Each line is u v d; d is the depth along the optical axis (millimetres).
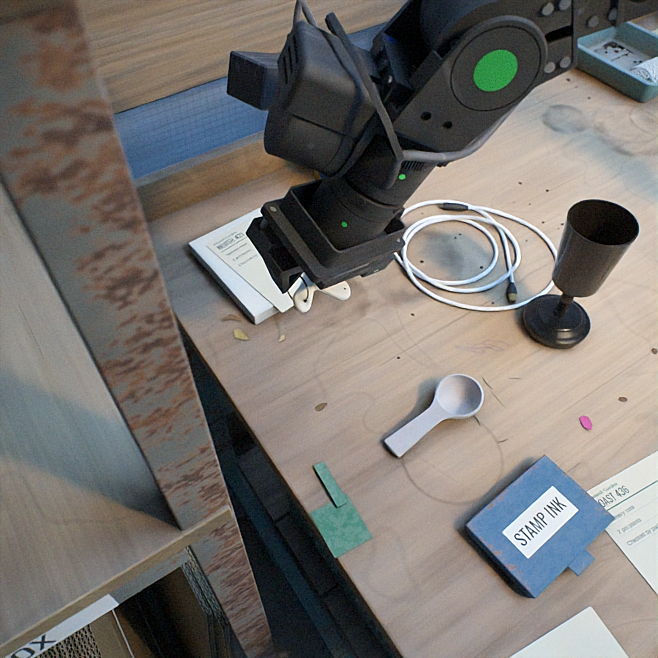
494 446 630
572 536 558
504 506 575
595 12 341
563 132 950
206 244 782
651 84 958
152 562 373
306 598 1188
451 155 371
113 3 666
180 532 375
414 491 601
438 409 633
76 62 155
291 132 368
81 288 205
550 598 542
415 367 688
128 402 260
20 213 175
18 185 169
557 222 829
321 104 355
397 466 617
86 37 153
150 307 229
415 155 364
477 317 731
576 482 607
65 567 362
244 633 614
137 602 1109
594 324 725
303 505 593
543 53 328
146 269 215
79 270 200
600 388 672
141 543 371
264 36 795
